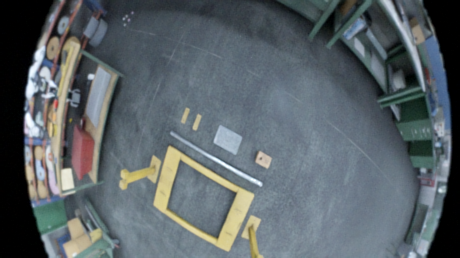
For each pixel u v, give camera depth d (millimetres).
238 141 1103
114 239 998
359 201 1076
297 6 972
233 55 1133
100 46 1163
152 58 1137
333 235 1065
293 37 1142
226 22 1148
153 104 1119
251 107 1116
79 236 740
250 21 1148
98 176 1090
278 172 1096
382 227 1046
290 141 1105
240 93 1120
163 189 1045
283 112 1114
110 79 910
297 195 1088
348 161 1096
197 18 1152
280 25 1147
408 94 565
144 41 1148
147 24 1157
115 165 1097
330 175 1092
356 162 1095
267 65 1129
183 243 1070
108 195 1082
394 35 597
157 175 1095
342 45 1145
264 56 1133
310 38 1117
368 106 1118
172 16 1157
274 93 1120
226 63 1130
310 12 970
